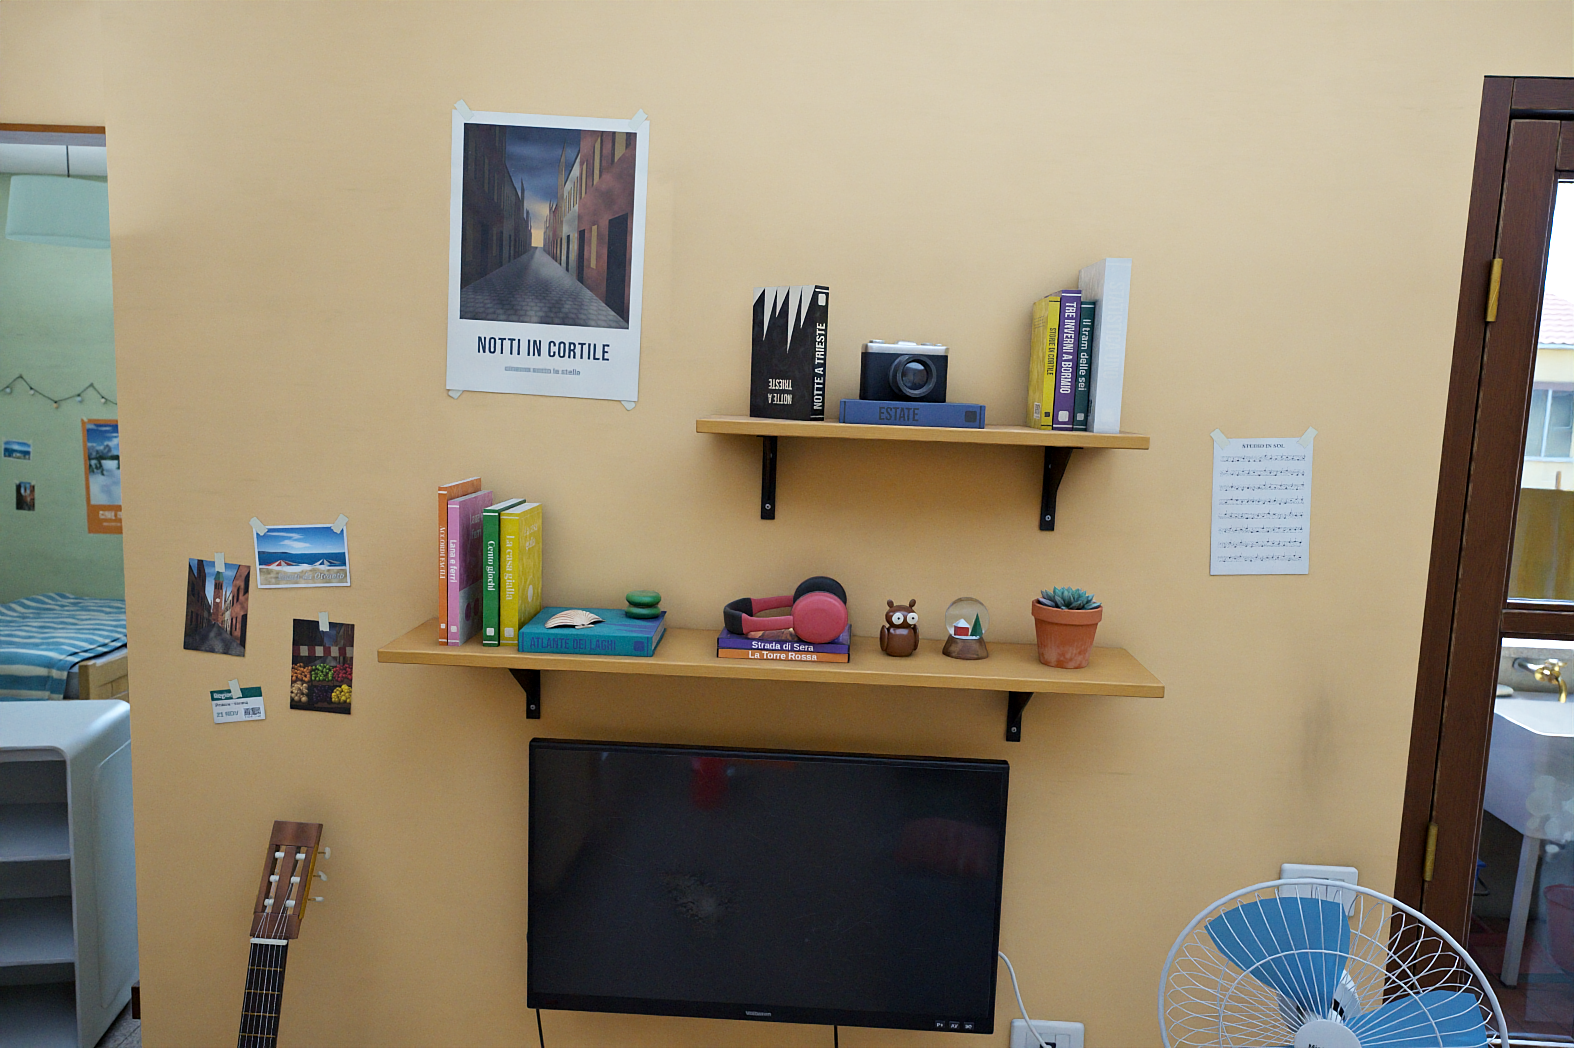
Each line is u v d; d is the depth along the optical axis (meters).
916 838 1.628
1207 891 1.722
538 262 1.643
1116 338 1.451
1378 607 1.657
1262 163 1.585
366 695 1.737
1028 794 1.714
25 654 4.463
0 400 5.566
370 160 1.635
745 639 1.528
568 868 1.655
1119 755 1.701
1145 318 1.618
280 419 1.688
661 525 1.685
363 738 1.746
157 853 1.784
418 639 1.571
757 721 1.717
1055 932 1.740
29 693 4.420
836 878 1.640
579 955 1.672
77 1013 2.718
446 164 1.631
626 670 1.499
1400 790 1.690
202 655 1.740
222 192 1.649
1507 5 1.546
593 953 1.670
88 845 2.744
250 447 1.696
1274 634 1.668
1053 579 1.671
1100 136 1.589
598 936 1.667
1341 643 1.666
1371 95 1.568
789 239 1.625
